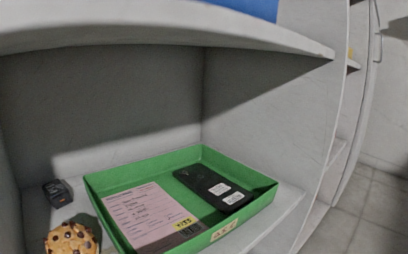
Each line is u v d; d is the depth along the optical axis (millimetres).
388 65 996
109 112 392
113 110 397
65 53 302
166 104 480
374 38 531
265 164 435
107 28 95
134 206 305
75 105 340
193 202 333
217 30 119
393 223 625
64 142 339
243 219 282
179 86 491
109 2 74
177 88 488
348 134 624
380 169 1115
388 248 500
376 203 795
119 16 79
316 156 347
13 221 175
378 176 1041
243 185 386
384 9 910
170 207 314
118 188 347
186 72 493
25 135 280
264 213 315
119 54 374
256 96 427
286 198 351
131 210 295
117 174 349
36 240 191
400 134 990
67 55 306
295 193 365
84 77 339
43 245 189
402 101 956
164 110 480
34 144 295
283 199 349
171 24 98
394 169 1028
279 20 355
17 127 266
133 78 409
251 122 447
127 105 415
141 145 461
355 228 666
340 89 298
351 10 528
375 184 961
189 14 103
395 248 484
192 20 105
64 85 316
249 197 337
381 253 491
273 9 189
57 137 327
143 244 235
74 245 158
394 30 899
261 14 181
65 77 314
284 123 389
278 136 403
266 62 395
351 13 532
